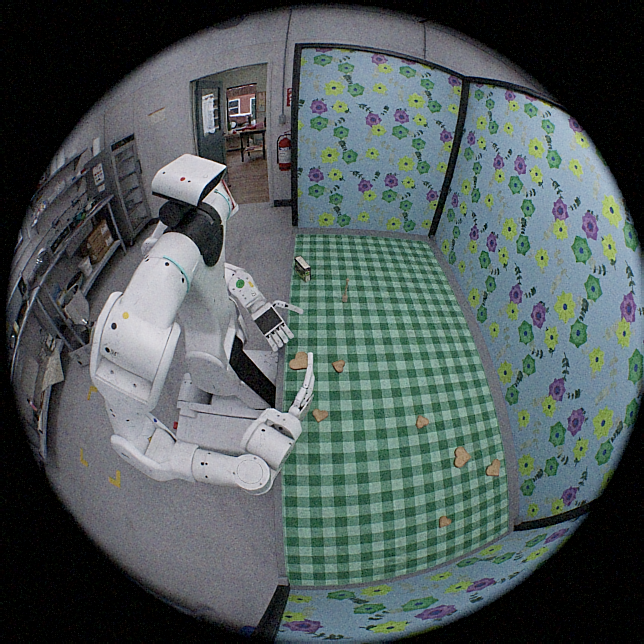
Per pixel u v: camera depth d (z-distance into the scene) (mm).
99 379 245
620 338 200
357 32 887
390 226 1280
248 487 379
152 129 1602
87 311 1262
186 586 491
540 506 338
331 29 853
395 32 791
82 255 1800
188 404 993
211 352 579
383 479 574
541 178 416
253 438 457
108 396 265
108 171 1438
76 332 1474
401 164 981
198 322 533
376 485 563
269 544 883
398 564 395
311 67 561
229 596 544
